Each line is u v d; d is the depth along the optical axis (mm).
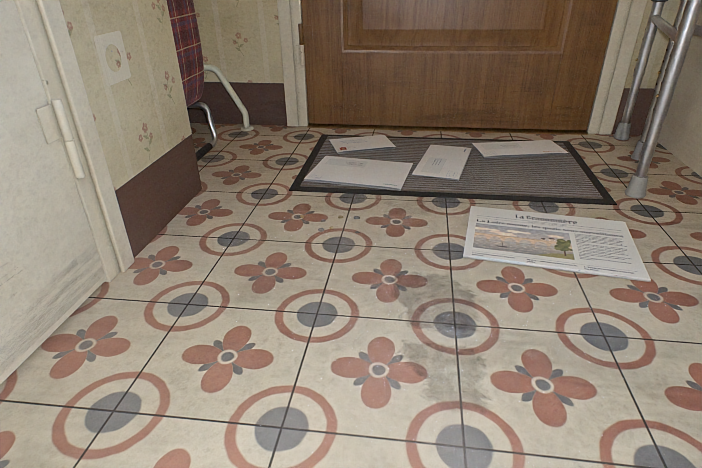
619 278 782
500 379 599
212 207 1025
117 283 788
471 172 1157
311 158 1262
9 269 594
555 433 531
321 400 574
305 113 1493
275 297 749
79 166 687
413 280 784
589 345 649
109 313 721
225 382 600
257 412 560
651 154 994
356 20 1357
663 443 520
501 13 1297
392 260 836
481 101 1408
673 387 586
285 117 1508
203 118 1545
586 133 1408
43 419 557
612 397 573
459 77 1383
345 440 526
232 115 1527
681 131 1222
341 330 681
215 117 1538
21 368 627
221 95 1500
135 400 578
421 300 738
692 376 601
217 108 1522
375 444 521
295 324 693
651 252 849
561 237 888
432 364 622
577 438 526
